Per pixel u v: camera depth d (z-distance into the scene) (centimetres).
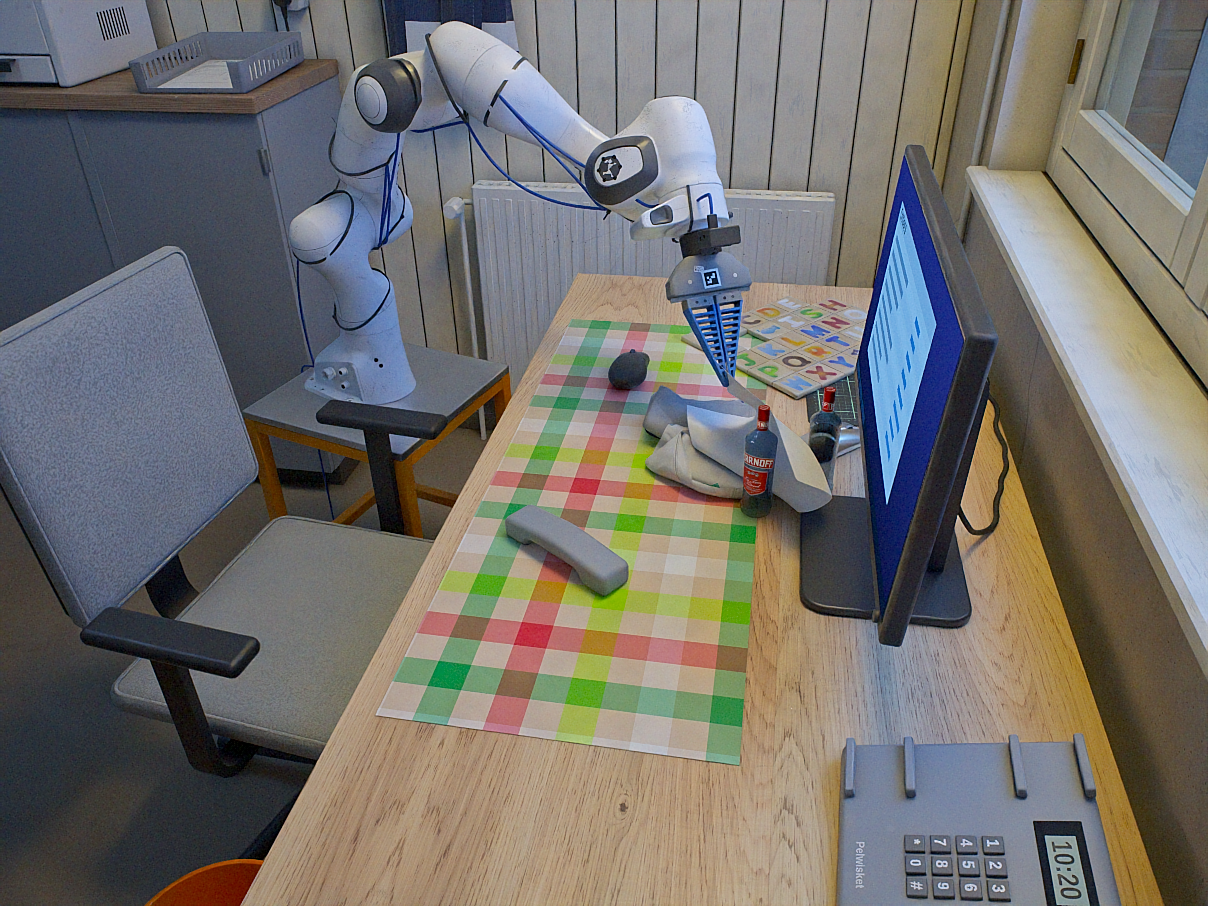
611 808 85.0
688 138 121.9
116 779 178.9
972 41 202.3
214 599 152.1
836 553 113.0
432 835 83.0
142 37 231.7
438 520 246.4
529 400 148.7
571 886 78.6
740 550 115.6
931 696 95.3
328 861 81.1
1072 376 108.9
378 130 141.2
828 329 165.6
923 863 75.2
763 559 114.2
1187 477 90.4
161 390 142.0
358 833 83.3
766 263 232.4
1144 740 89.5
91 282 232.7
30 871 162.9
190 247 222.0
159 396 141.6
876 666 99.0
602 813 84.5
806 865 79.8
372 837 83.0
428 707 95.4
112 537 133.9
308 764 180.9
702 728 92.3
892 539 86.2
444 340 271.6
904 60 210.1
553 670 99.3
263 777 178.5
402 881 79.3
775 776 87.5
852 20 207.7
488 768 89.0
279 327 229.5
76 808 173.5
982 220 177.9
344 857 81.4
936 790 81.0
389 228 169.1
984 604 106.7
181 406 145.7
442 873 79.9
